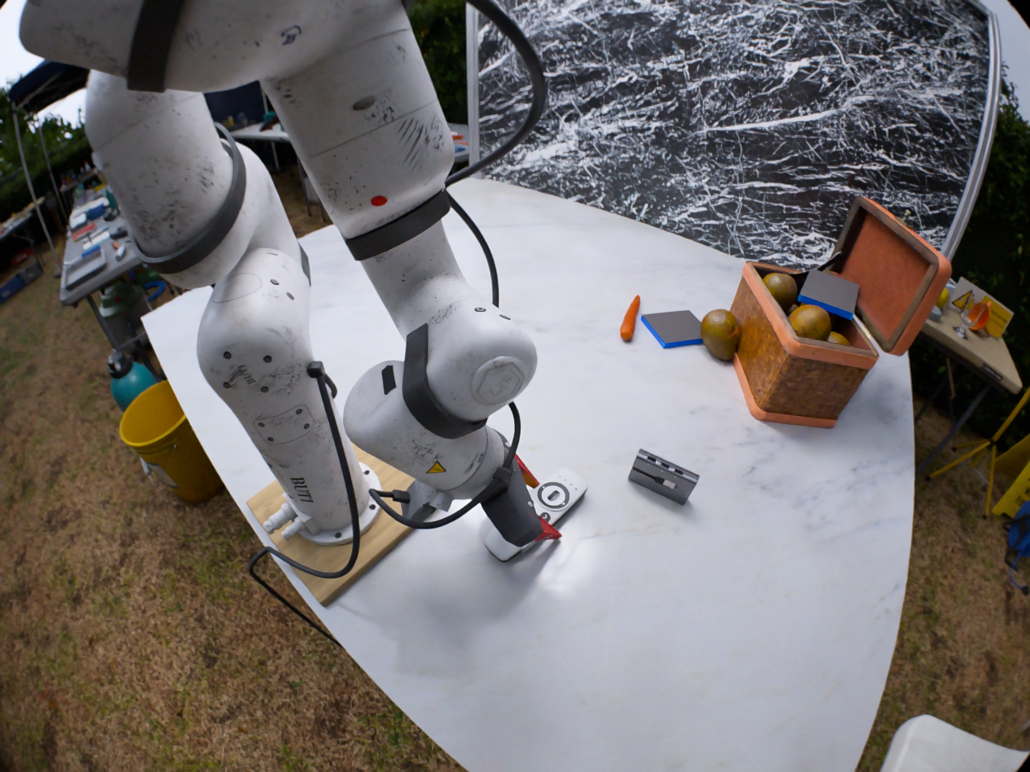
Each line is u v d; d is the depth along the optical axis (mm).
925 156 596
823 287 611
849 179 768
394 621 418
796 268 990
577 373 717
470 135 1437
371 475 531
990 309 902
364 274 969
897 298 507
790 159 846
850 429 624
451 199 308
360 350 756
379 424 282
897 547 451
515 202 1338
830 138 746
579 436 616
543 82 159
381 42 153
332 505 440
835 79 653
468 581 456
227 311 272
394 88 168
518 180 1458
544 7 991
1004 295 1150
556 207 1311
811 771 268
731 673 367
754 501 529
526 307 863
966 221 576
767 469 568
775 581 442
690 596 438
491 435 372
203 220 222
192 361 734
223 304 276
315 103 160
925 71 475
